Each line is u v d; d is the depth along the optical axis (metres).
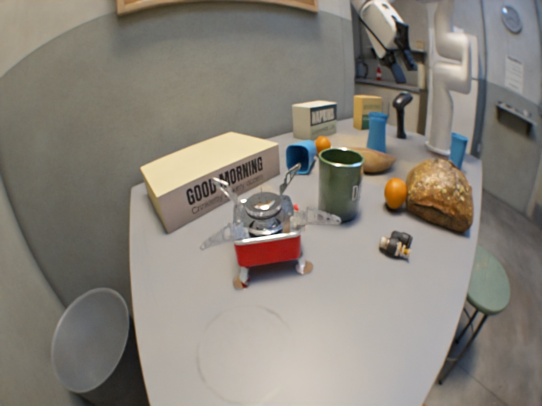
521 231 0.882
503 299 0.296
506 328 0.444
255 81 0.701
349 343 0.182
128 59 0.447
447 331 0.150
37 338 0.273
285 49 0.715
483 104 1.319
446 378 0.489
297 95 0.820
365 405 0.125
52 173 0.401
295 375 0.165
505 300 0.288
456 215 0.257
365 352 0.169
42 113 0.327
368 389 0.137
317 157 0.600
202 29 0.534
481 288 0.376
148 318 0.223
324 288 0.246
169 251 0.329
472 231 0.259
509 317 0.474
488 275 0.395
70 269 0.505
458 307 0.166
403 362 0.146
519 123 0.880
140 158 0.573
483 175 1.566
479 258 0.466
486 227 1.131
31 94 0.279
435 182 0.285
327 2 0.725
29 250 0.378
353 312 0.211
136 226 0.398
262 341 0.199
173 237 0.359
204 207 0.407
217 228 0.371
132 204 0.483
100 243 0.563
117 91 0.463
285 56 0.726
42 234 0.412
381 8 0.297
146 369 0.167
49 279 0.451
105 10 0.340
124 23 0.394
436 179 0.286
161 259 0.314
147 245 0.345
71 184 0.453
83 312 0.489
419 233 0.292
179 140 0.628
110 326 0.573
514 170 1.091
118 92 0.466
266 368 0.174
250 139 0.547
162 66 0.515
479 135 1.499
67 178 0.440
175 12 0.466
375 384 0.139
